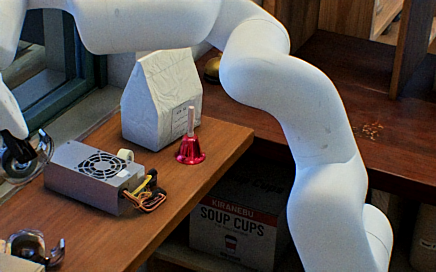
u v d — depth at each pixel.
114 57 1.981
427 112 2.046
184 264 2.236
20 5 1.160
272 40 1.108
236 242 2.201
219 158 1.782
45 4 1.195
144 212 1.608
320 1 2.483
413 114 2.035
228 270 2.206
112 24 1.079
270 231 2.135
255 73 1.050
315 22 2.408
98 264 1.476
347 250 1.084
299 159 1.137
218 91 2.104
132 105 1.780
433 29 3.494
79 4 1.091
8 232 1.544
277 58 1.054
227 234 2.203
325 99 1.087
